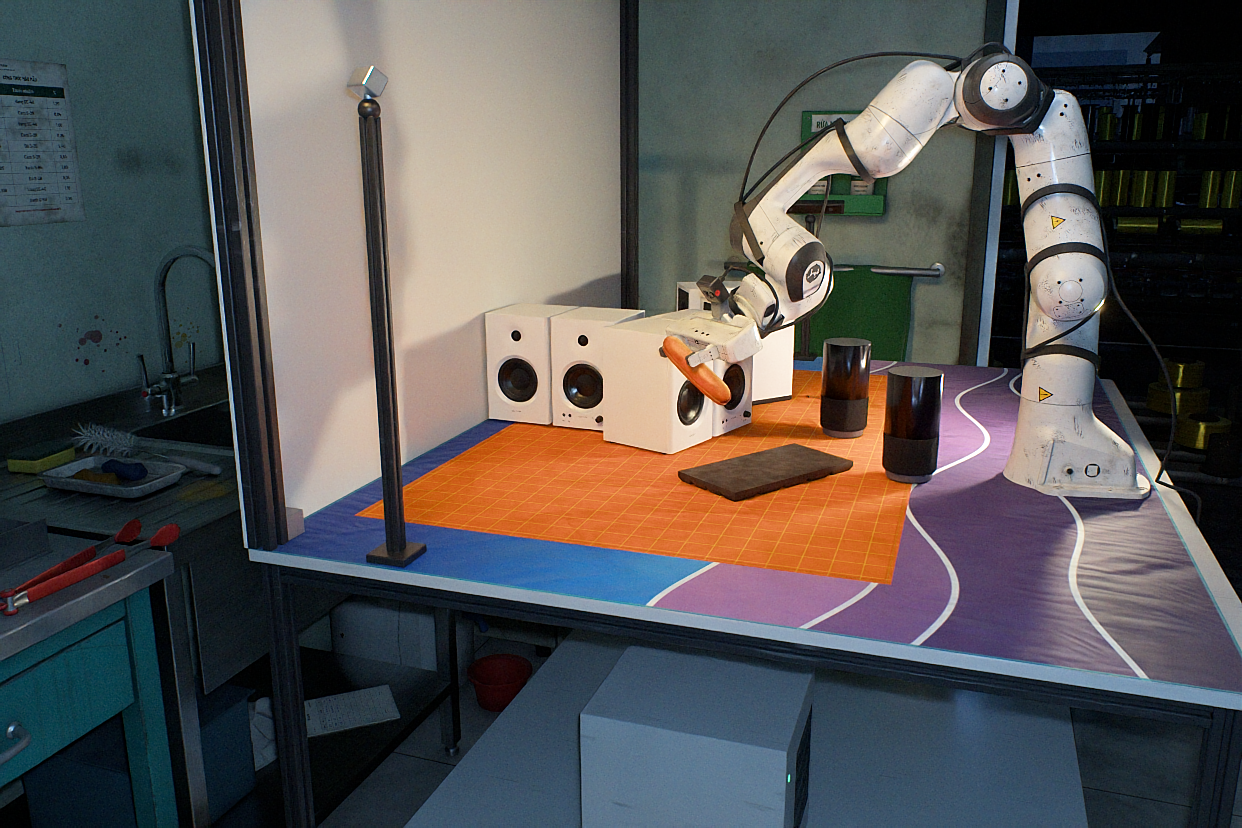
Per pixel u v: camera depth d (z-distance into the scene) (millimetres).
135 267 2137
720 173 3141
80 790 1724
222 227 1297
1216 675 1060
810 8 2941
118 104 2063
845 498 1604
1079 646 1123
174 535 1435
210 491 1678
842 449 1869
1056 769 1965
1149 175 4734
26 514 1555
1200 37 11741
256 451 1364
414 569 1337
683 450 1866
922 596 1251
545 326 1979
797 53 2982
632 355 1833
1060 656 1101
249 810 1893
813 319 3062
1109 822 2161
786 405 2197
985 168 2871
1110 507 1562
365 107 1221
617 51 2657
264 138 1378
